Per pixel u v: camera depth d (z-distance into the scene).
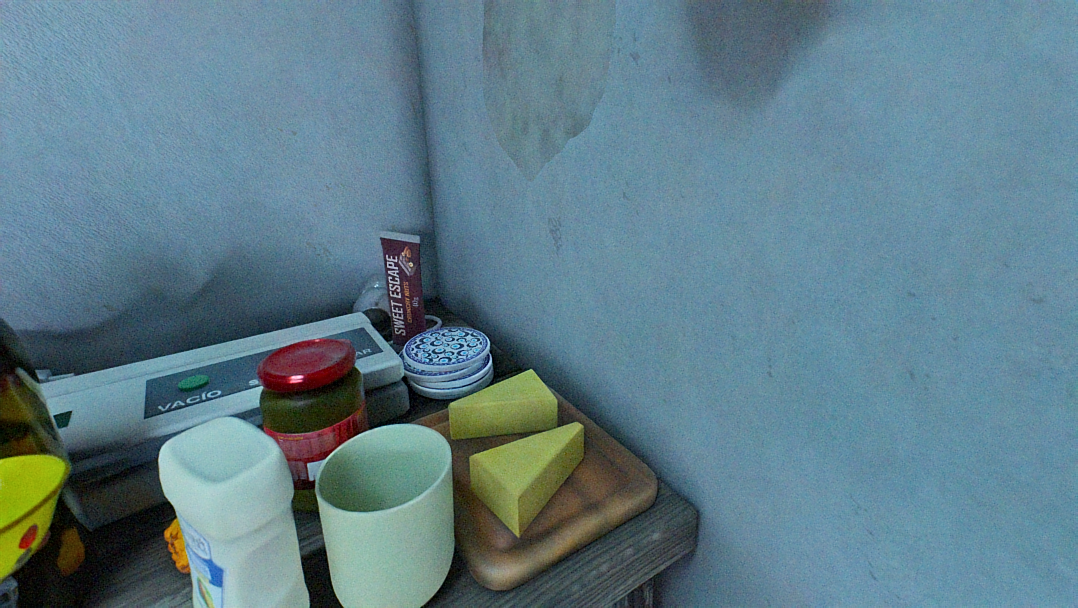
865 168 0.280
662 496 0.440
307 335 0.578
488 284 0.689
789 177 0.313
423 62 0.715
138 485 0.428
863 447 0.313
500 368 0.636
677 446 0.442
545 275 0.563
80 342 0.628
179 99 0.608
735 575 0.420
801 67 0.297
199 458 0.278
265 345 0.558
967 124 0.246
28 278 0.591
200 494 0.258
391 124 0.733
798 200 0.312
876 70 0.269
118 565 0.400
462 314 0.789
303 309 0.743
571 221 0.502
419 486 0.394
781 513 0.370
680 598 0.484
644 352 0.452
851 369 0.308
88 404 0.461
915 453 0.292
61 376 0.603
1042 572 0.263
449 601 0.358
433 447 0.375
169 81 0.599
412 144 0.757
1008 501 0.266
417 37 0.714
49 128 0.565
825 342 0.316
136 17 0.574
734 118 0.335
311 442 0.400
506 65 0.542
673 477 0.455
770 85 0.313
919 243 0.268
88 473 0.393
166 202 0.628
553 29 0.467
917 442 0.290
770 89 0.313
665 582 0.498
